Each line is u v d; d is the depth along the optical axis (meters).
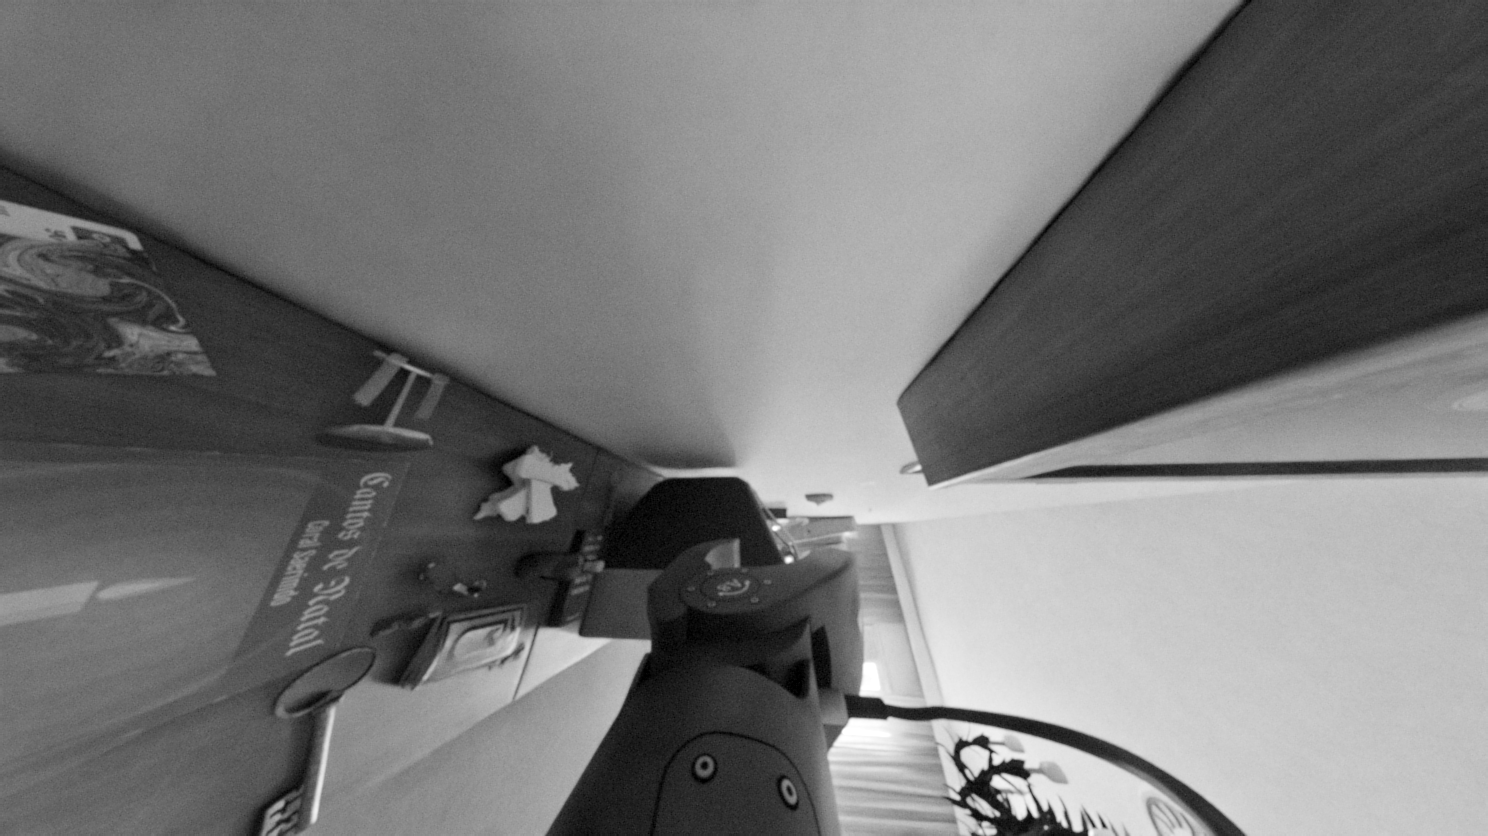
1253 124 0.091
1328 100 0.079
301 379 0.200
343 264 0.184
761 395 0.357
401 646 0.243
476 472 0.313
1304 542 0.931
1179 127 0.107
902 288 0.201
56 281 0.132
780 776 0.060
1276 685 1.001
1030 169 0.136
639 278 0.194
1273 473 0.245
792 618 0.110
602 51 0.103
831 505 1.711
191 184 0.142
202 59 0.105
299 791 0.185
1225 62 0.096
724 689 0.077
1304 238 0.084
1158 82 0.110
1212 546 1.129
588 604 0.450
